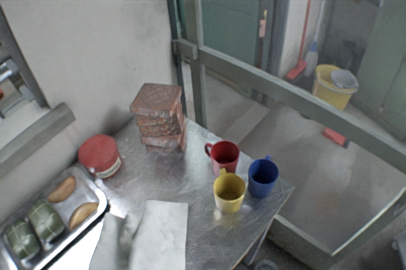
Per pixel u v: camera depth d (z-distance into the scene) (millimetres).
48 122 668
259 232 666
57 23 587
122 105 910
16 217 702
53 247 656
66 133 781
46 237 642
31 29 542
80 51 682
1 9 476
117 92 864
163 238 652
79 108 776
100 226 704
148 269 564
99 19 674
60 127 696
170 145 822
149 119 725
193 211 720
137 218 672
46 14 552
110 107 873
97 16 664
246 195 739
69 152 826
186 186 772
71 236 664
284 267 1357
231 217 701
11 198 714
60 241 667
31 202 735
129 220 654
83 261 639
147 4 766
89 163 755
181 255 641
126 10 723
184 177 792
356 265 1295
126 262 632
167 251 635
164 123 743
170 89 752
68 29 620
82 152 783
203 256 638
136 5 739
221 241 660
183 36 2410
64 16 592
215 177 784
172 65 1001
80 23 637
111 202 752
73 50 664
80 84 737
